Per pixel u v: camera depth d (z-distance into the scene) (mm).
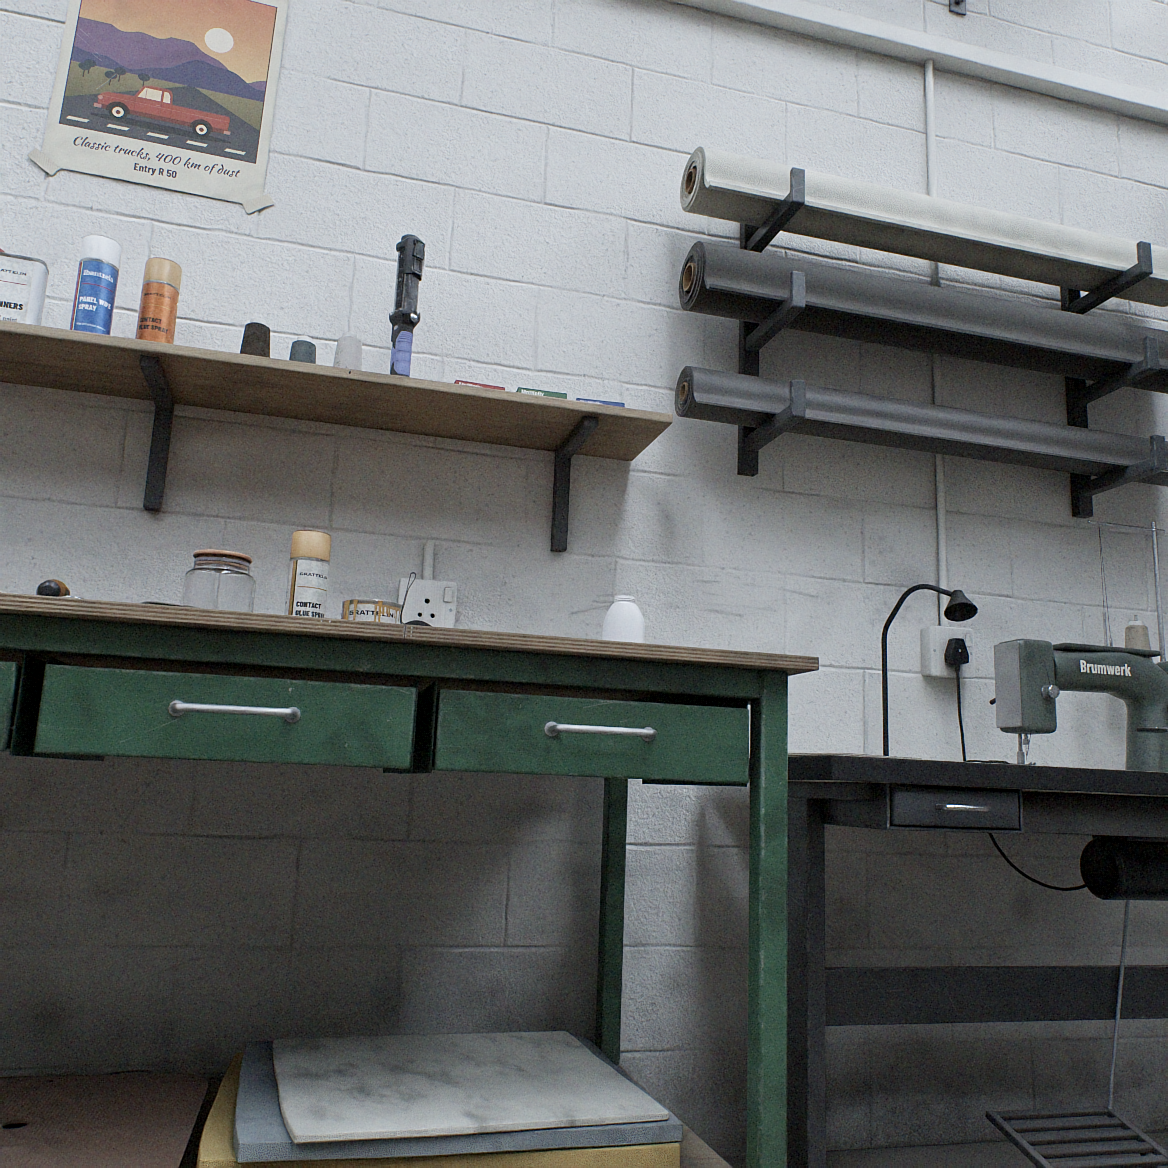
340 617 2021
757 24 2549
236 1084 1529
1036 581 2479
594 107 2379
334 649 1249
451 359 2180
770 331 2236
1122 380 2420
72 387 1939
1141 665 2092
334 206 2168
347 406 1980
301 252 2131
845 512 2369
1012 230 2403
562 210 2310
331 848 1942
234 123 2136
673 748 1343
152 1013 1814
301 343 1970
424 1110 1332
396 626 1239
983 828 1765
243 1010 1854
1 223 1980
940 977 1951
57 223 2008
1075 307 2596
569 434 2080
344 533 2052
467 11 2333
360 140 2209
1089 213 2729
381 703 1253
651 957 2068
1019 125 2717
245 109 2147
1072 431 2394
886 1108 2144
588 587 2170
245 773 1924
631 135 2393
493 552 2129
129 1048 1795
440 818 2006
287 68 2194
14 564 1881
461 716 1276
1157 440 2311
